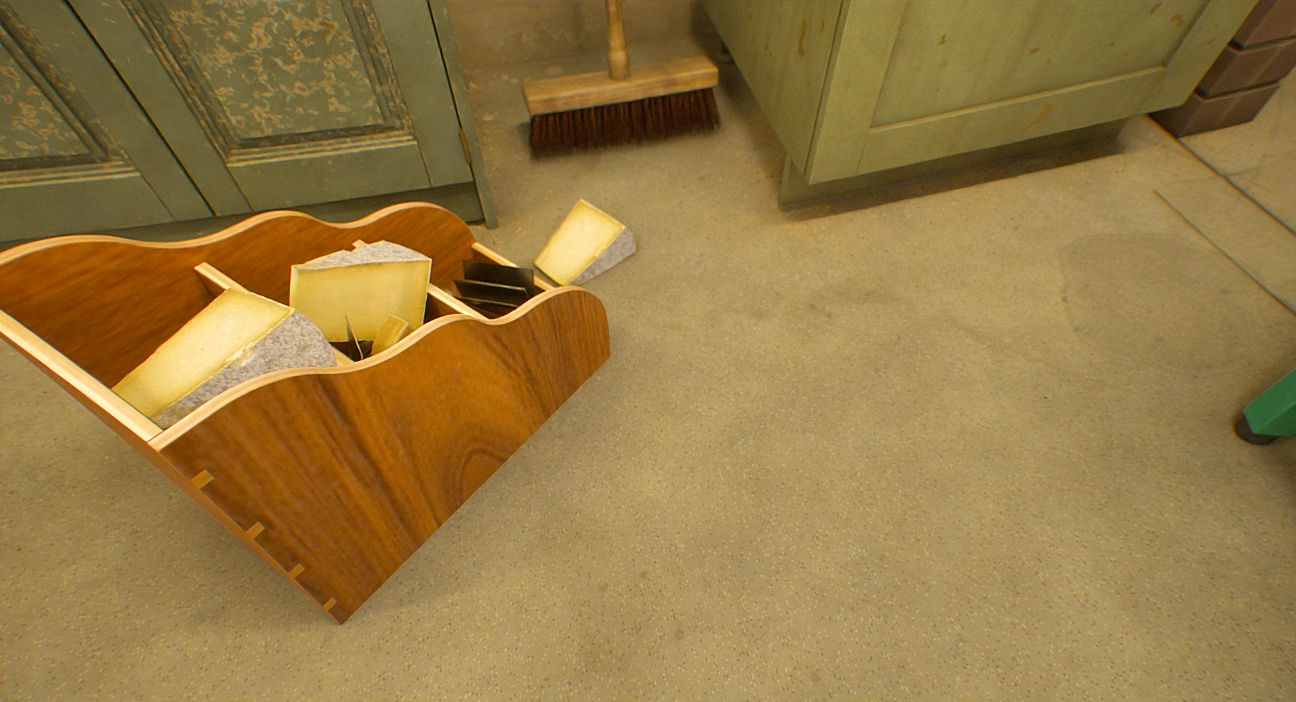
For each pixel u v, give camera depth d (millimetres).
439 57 931
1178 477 906
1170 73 1096
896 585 822
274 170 992
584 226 1089
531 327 805
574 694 755
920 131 1044
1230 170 1223
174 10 835
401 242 913
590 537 852
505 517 867
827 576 827
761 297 1074
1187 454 924
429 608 805
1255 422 911
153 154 943
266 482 603
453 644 783
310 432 613
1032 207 1183
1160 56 1077
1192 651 791
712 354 1011
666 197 1202
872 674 768
